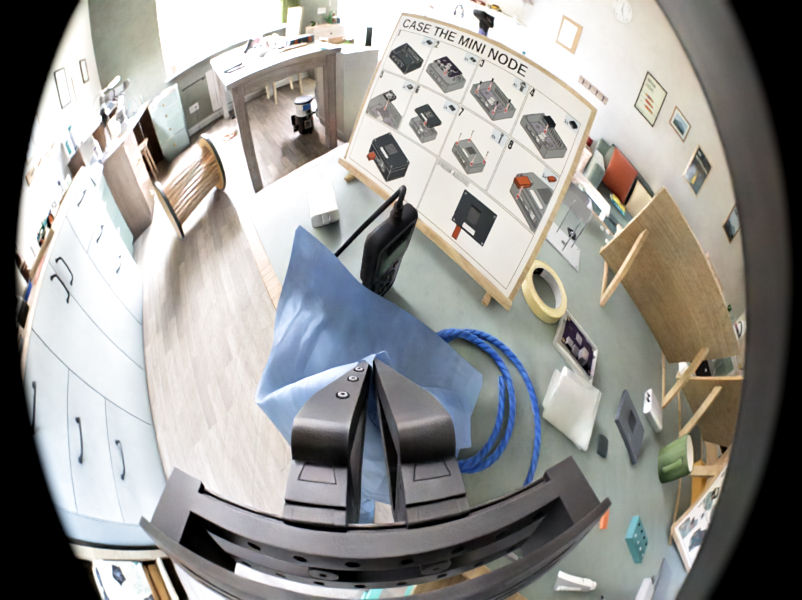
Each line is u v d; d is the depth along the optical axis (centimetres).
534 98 28.0
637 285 40.6
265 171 163.7
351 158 46.7
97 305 32.5
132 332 61.2
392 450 9.5
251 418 79.9
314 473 5.5
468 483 23.2
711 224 82.7
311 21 250.8
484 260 36.4
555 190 29.1
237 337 96.0
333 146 188.4
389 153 42.1
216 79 179.4
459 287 37.7
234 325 98.5
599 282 46.1
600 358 34.6
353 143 45.9
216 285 106.7
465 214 36.9
